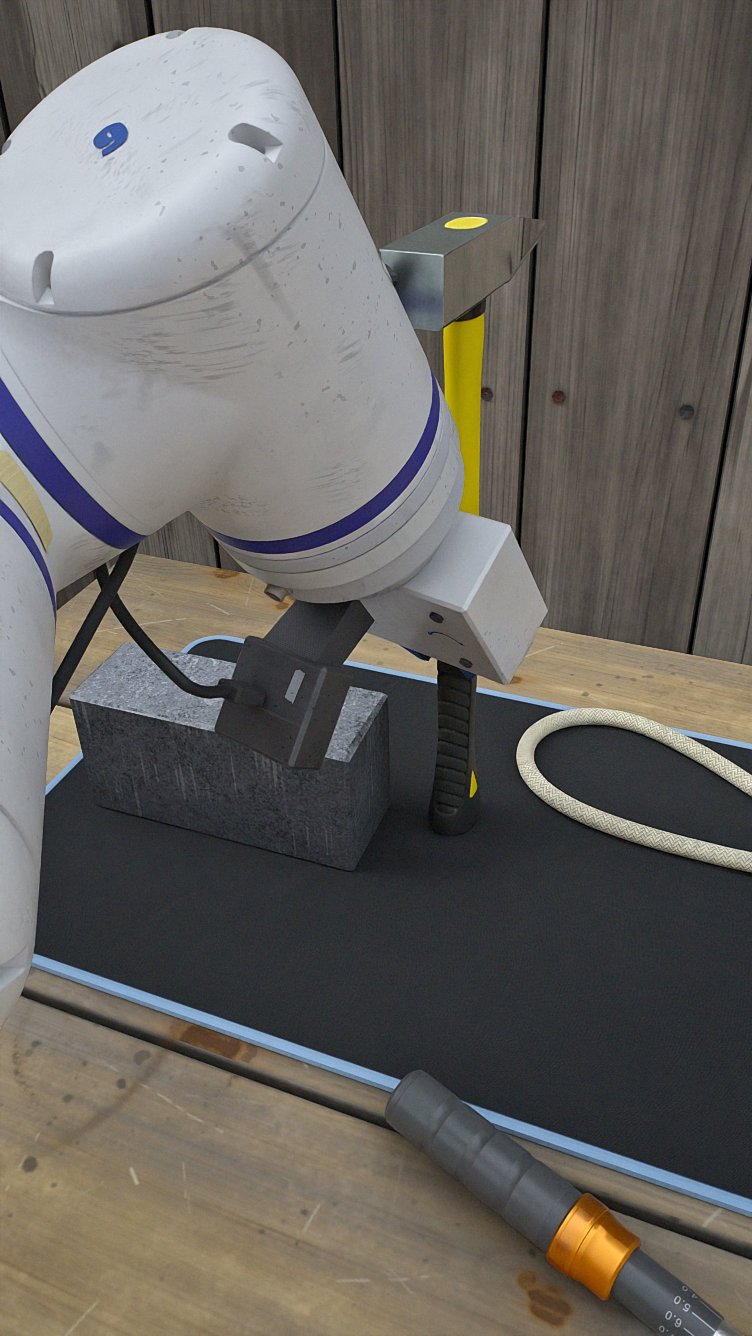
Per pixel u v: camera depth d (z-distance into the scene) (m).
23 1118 0.452
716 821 0.588
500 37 0.633
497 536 0.407
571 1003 0.489
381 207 0.716
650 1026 0.477
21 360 0.276
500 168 0.673
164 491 0.306
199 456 0.300
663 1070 0.458
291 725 0.403
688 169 0.633
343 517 0.342
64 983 0.512
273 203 0.256
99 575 0.374
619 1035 0.474
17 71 0.765
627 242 0.669
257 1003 0.494
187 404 0.285
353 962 0.513
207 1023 0.485
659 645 0.816
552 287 0.702
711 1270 0.392
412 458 0.345
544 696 0.698
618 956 0.511
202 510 0.343
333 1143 0.439
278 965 0.512
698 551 0.761
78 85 0.289
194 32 0.280
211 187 0.248
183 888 0.557
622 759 0.635
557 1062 0.463
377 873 0.562
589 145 0.647
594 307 0.698
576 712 0.659
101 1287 0.393
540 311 0.714
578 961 0.509
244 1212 0.415
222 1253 0.402
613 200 0.659
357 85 0.679
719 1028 0.475
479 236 0.399
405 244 0.389
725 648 0.794
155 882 0.561
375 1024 0.482
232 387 0.285
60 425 0.281
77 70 0.747
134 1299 0.389
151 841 0.588
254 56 0.266
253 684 0.414
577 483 0.771
